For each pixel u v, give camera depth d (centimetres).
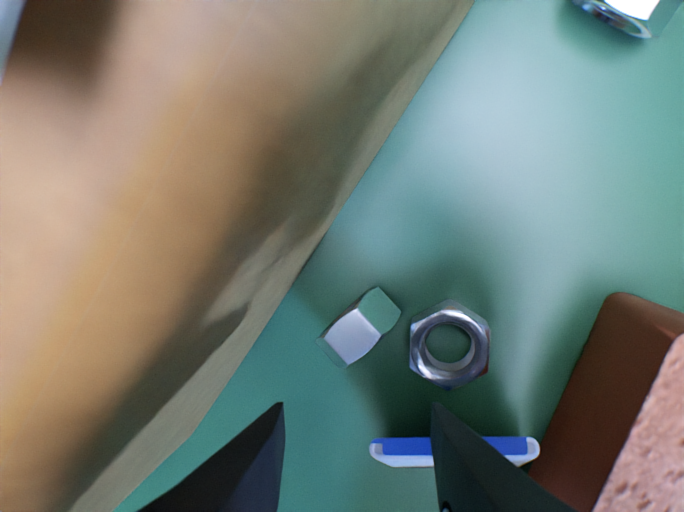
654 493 12.3
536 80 16.3
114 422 9.5
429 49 14.2
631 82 15.8
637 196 16.2
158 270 7.9
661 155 15.9
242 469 9.1
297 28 7.1
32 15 6.3
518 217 16.9
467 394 17.8
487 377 17.6
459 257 17.3
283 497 19.5
